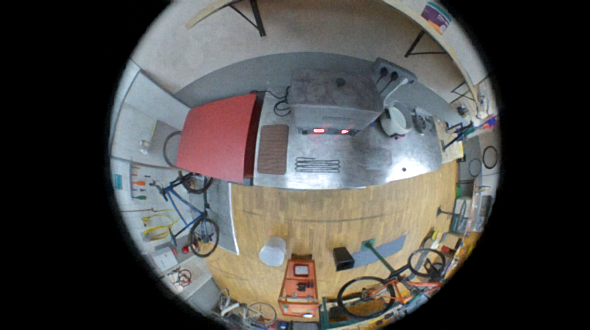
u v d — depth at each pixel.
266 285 0.862
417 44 0.169
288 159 0.530
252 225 1.214
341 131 0.484
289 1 0.146
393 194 1.271
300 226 1.222
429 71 0.258
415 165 0.502
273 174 0.510
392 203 1.237
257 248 1.115
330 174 0.511
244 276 0.895
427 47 0.144
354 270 0.959
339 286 0.849
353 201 1.285
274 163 0.522
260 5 0.143
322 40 0.321
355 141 0.545
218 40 0.232
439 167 0.481
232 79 0.508
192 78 0.376
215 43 0.240
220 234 1.133
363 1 0.108
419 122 0.534
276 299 0.708
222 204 1.273
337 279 0.919
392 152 0.527
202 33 0.155
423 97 0.479
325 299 0.718
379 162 0.517
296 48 0.367
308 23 0.243
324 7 0.169
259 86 0.614
